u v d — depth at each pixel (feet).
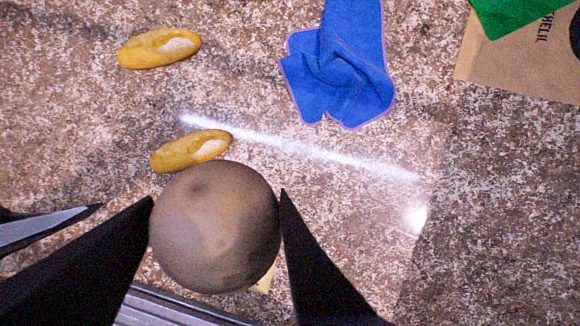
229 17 1.394
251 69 1.396
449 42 1.275
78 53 1.508
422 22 1.284
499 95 1.263
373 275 1.384
